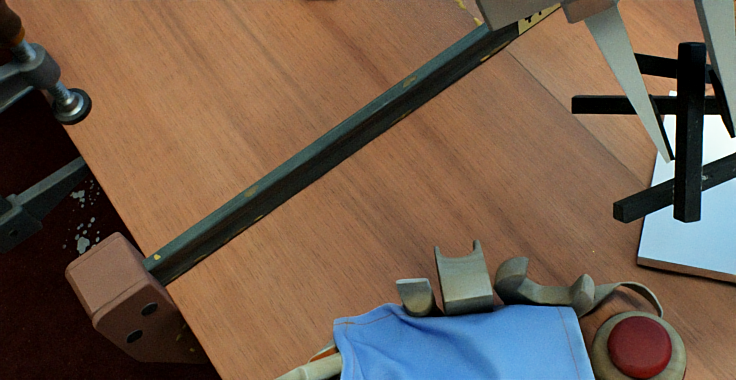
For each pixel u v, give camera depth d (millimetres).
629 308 697
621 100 479
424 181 775
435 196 767
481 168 771
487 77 809
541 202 748
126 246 734
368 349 602
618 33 357
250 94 845
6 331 2009
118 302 712
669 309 692
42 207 931
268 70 854
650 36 798
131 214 811
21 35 772
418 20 849
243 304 754
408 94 782
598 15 350
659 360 624
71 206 2122
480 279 594
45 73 808
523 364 577
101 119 862
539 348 581
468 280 594
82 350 1957
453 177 772
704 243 690
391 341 610
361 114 773
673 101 470
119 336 742
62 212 2119
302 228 775
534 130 778
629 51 365
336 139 768
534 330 584
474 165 773
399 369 587
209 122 839
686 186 411
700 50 399
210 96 852
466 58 800
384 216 767
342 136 769
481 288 590
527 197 752
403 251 750
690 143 407
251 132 827
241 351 736
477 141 783
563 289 602
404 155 789
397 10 858
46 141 2216
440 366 590
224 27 885
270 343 735
